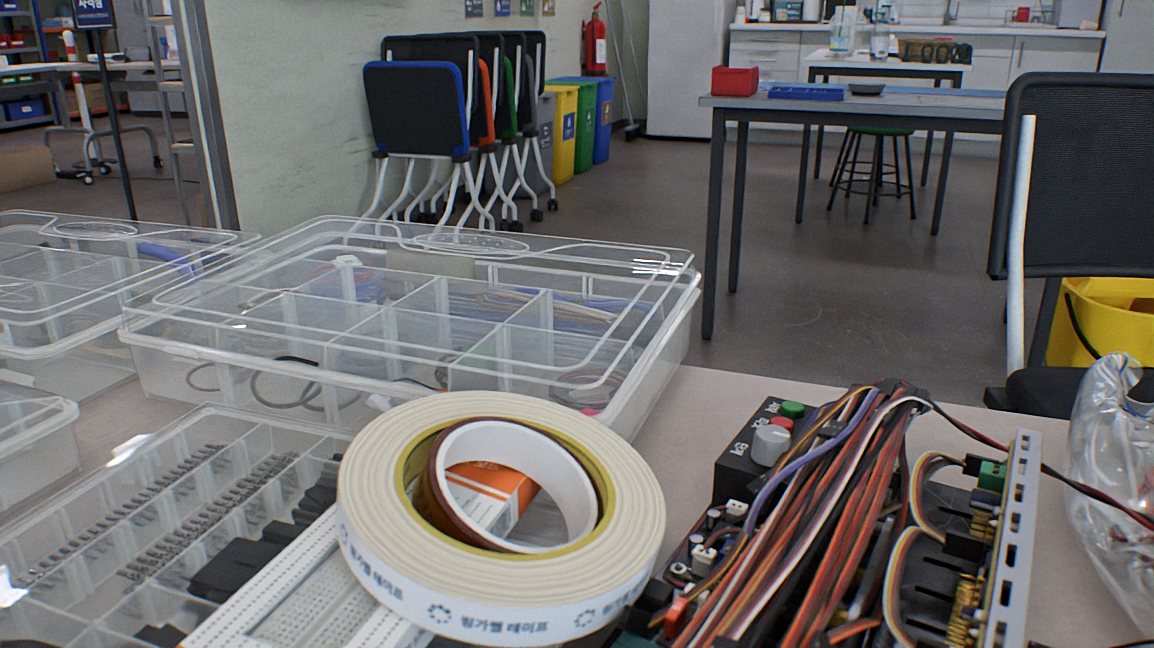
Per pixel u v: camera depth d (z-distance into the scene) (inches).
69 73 189.59
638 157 205.98
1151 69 182.51
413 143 120.19
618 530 10.56
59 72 189.04
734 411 17.26
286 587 9.94
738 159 100.05
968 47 120.53
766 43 213.36
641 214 148.28
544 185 164.42
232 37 98.29
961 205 154.05
